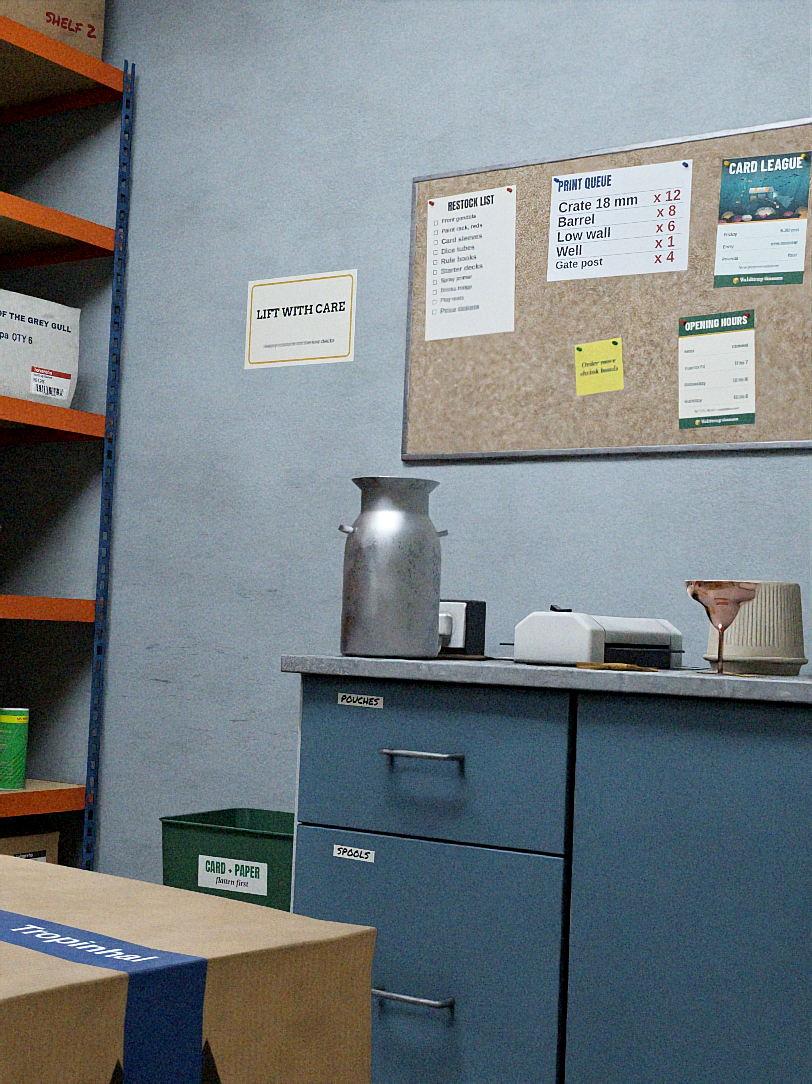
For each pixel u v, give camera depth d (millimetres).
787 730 2146
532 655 2486
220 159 3597
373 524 2590
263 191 3519
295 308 3443
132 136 3756
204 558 3536
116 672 3659
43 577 3813
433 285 3234
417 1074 2428
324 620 3340
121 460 3699
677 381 2919
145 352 3682
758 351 2836
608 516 2991
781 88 2862
